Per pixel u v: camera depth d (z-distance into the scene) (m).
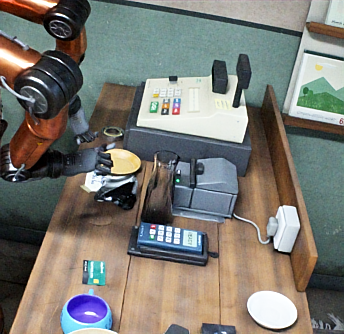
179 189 1.577
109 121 2.020
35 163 1.171
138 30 2.207
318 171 2.492
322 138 2.408
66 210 1.533
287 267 1.475
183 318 1.260
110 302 1.266
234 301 1.334
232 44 2.218
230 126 1.776
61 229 1.460
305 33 2.164
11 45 0.948
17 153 1.112
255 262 1.473
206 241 1.468
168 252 1.407
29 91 0.932
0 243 2.736
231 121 1.767
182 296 1.321
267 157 1.982
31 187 2.611
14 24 2.213
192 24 2.184
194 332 1.228
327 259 2.745
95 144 1.864
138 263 1.397
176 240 1.427
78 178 1.676
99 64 2.288
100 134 1.928
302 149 2.440
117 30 2.211
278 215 1.523
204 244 1.456
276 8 2.132
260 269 1.451
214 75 1.882
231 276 1.411
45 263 1.339
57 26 1.298
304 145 2.430
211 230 1.564
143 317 1.243
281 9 2.133
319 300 2.755
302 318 1.316
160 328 1.223
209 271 1.414
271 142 2.004
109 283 1.319
